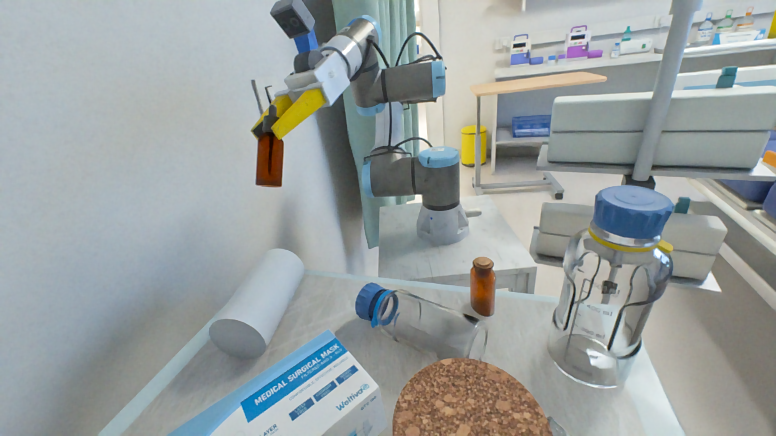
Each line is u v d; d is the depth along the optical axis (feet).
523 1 8.278
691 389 3.678
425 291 1.682
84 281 1.521
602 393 1.112
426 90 1.912
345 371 1.070
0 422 1.273
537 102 9.873
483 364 0.809
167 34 1.861
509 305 1.518
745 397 3.530
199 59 2.066
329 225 3.785
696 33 8.021
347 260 4.290
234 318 1.330
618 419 1.035
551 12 8.713
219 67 2.216
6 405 1.288
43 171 1.370
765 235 3.213
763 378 3.674
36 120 1.343
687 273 2.451
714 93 1.943
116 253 1.647
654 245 0.882
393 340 1.434
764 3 7.313
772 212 3.317
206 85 2.122
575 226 2.685
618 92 9.109
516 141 9.082
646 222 0.835
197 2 2.038
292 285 1.657
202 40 2.082
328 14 3.598
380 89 1.940
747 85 5.073
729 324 4.325
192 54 2.017
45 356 1.396
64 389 1.463
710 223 2.291
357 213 4.554
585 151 2.388
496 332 1.395
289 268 1.684
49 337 1.407
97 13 1.534
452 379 0.784
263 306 1.432
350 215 4.333
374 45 1.776
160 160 1.847
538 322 1.410
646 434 0.994
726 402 3.513
